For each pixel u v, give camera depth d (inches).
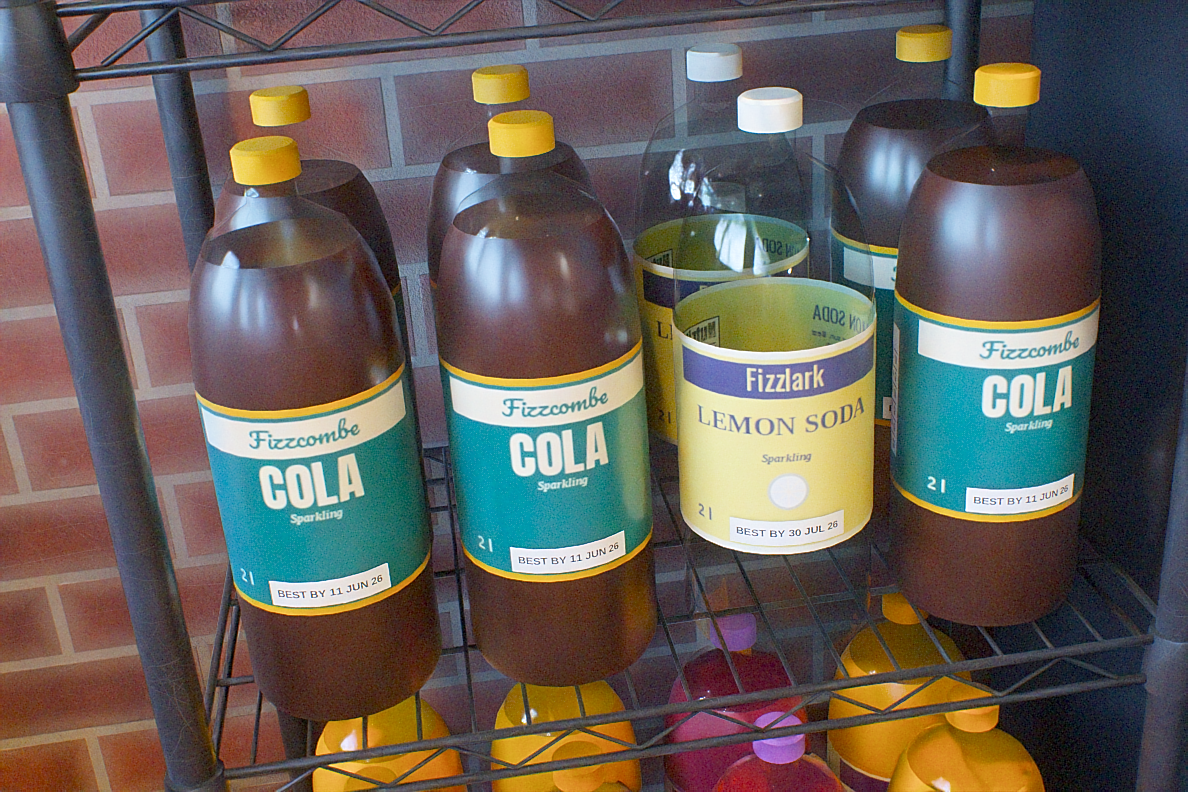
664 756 40.66
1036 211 28.11
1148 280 35.49
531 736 38.22
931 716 39.12
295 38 38.27
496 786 39.58
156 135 38.79
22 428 41.68
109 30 37.50
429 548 31.04
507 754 38.73
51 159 23.40
